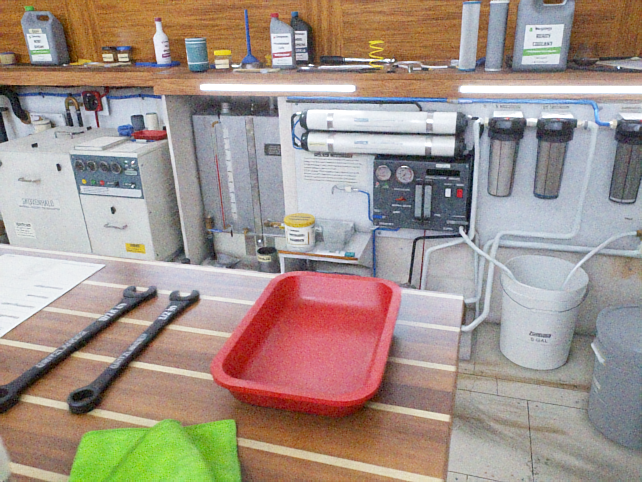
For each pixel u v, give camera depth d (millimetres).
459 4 2363
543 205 2139
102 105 3054
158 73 2411
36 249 655
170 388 406
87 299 537
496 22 2000
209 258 2963
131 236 2596
